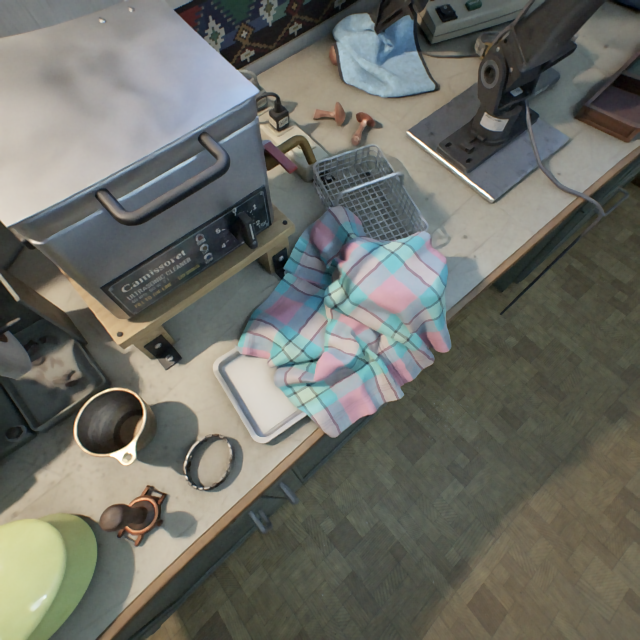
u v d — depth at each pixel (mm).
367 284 527
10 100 370
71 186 337
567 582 1255
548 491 1345
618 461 1390
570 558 1277
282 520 1291
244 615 1198
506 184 710
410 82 794
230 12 709
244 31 748
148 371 575
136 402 537
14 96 372
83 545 465
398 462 1367
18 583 411
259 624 1191
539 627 1213
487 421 1429
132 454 463
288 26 802
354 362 554
